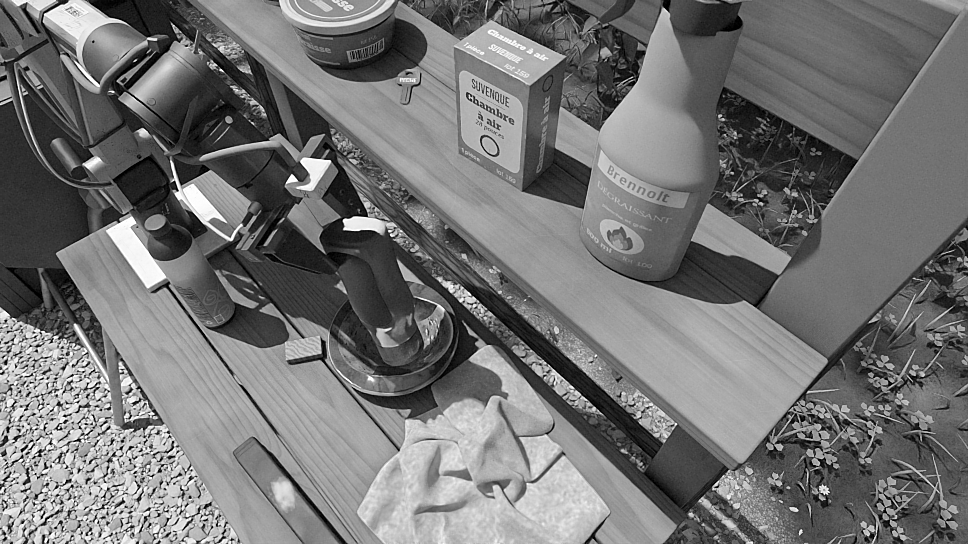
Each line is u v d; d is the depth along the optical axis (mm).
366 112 580
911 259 340
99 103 761
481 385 809
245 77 1874
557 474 754
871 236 351
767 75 381
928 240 327
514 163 502
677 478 714
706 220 501
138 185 848
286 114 1056
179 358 853
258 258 584
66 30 550
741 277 467
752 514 1519
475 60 453
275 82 1003
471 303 1877
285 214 609
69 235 1256
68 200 1209
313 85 604
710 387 414
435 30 658
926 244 329
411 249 2001
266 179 574
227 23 668
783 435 1599
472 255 1989
